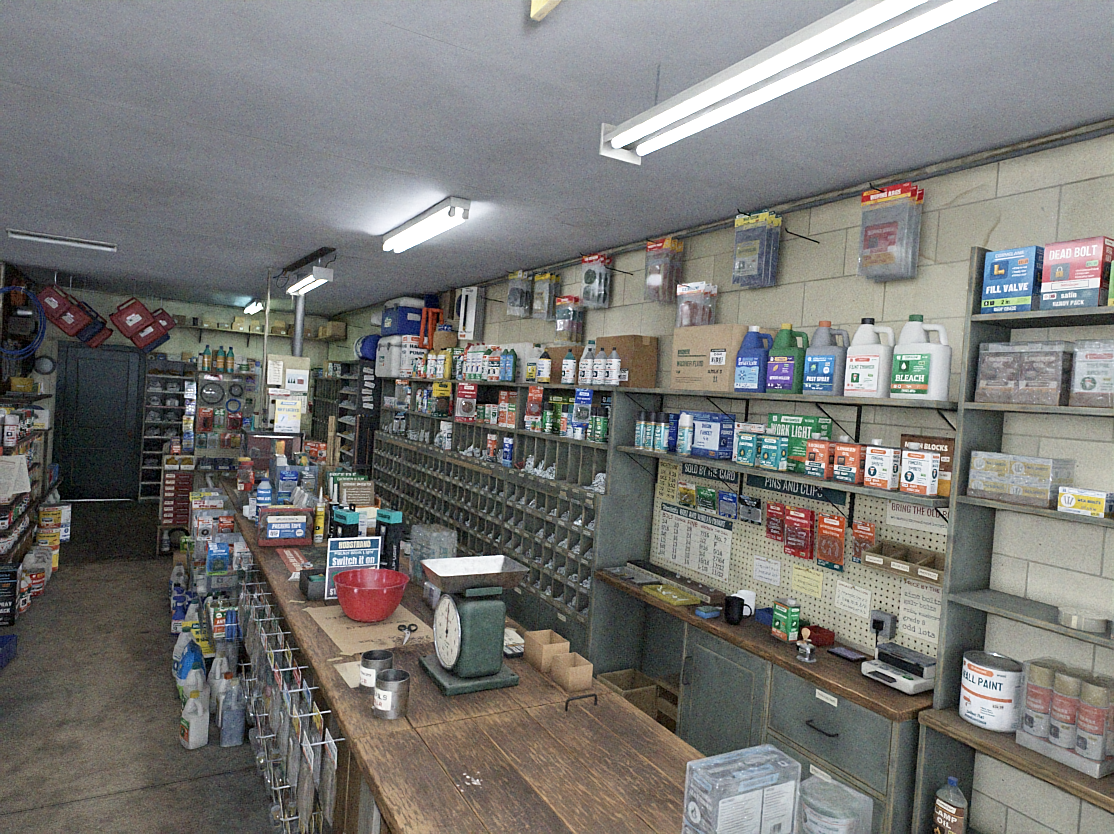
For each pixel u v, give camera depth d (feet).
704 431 11.346
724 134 8.159
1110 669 6.837
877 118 7.429
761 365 9.644
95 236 17.613
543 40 6.294
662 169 9.533
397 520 10.821
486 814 4.905
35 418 23.186
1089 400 6.469
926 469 7.606
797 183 9.714
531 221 12.916
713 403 10.726
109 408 31.189
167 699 12.920
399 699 6.225
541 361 14.999
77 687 13.141
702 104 5.762
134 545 23.837
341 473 15.659
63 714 12.100
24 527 18.262
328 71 7.240
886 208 8.740
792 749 8.561
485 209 12.296
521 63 6.763
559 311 15.674
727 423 11.133
